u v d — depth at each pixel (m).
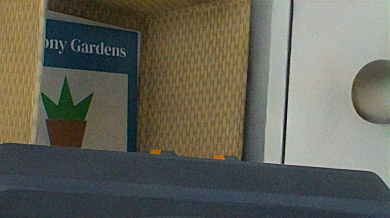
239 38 0.866
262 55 0.908
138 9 0.923
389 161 0.371
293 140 0.414
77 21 0.869
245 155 0.914
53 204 0.141
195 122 0.898
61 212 0.137
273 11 0.432
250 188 0.156
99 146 0.888
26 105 0.668
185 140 0.906
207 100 0.889
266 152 0.427
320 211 0.154
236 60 0.866
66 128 0.853
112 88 0.902
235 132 0.858
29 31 0.675
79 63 0.865
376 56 0.381
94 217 0.137
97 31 0.884
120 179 0.152
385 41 0.378
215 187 0.154
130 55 0.922
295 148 0.413
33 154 0.161
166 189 0.151
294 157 0.413
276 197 0.154
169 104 0.928
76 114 0.863
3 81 0.707
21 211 0.136
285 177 0.166
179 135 0.913
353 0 0.394
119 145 0.911
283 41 0.425
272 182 0.162
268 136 0.427
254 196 0.154
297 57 0.417
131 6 0.910
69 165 0.157
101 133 0.890
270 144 0.426
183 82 0.916
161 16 0.945
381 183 0.171
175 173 0.160
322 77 0.404
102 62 0.890
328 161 0.397
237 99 0.860
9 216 0.133
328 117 0.399
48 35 0.833
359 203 0.157
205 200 0.151
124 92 0.916
